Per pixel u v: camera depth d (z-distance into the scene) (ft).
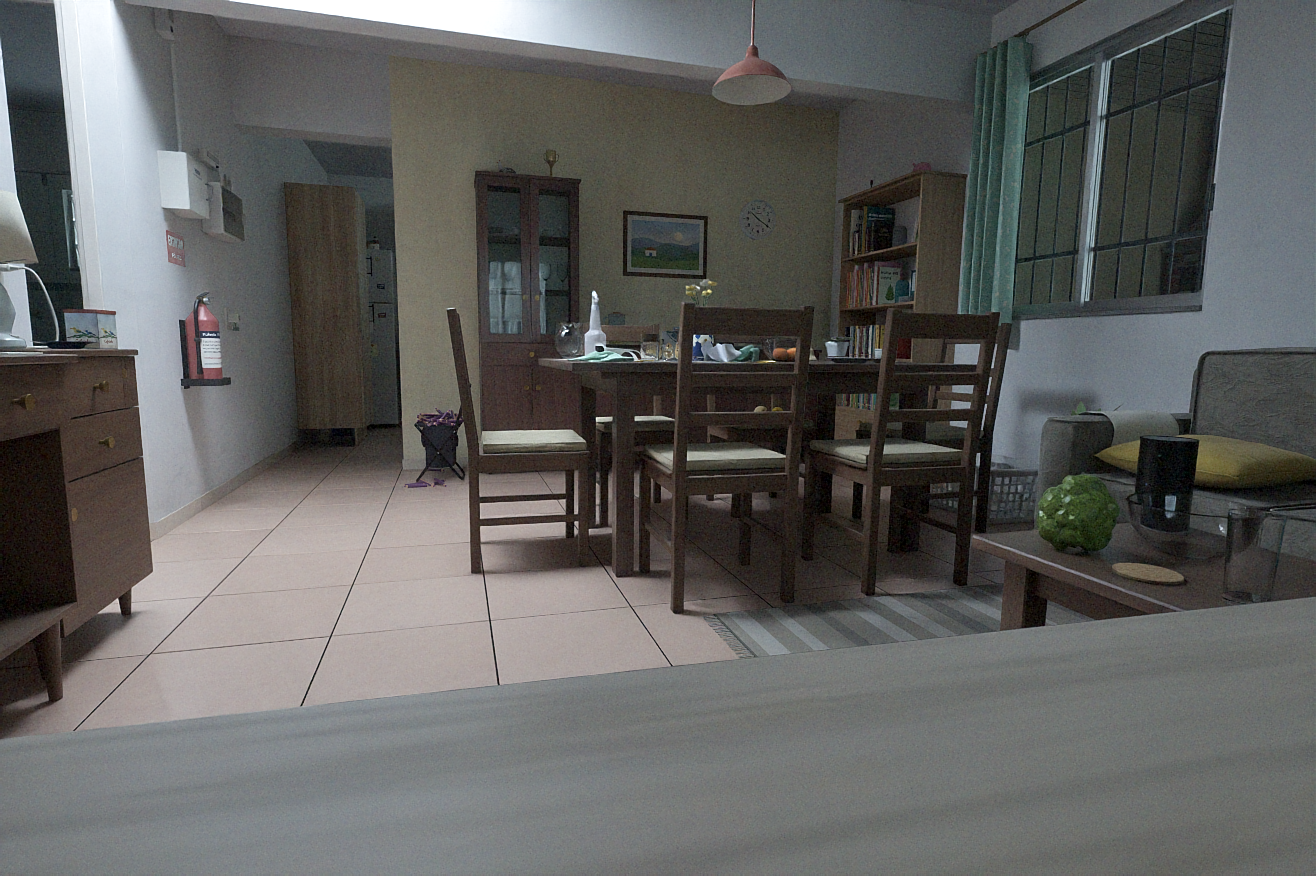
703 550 8.978
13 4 11.772
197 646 5.941
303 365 17.554
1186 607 3.317
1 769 0.637
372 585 7.515
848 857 0.532
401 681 5.355
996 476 10.322
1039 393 11.108
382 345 21.979
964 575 7.687
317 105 13.406
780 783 0.623
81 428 5.544
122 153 8.585
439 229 14.325
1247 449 6.172
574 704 0.759
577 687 0.798
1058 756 0.667
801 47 10.934
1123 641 0.934
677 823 0.569
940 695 0.784
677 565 6.736
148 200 9.286
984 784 0.623
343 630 6.309
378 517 10.538
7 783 0.616
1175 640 0.938
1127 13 9.510
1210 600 3.415
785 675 0.830
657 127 15.347
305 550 8.783
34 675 5.393
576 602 7.073
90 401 5.693
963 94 11.876
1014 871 0.519
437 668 5.579
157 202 9.571
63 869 0.515
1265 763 0.658
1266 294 7.977
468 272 14.597
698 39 10.452
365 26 9.352
